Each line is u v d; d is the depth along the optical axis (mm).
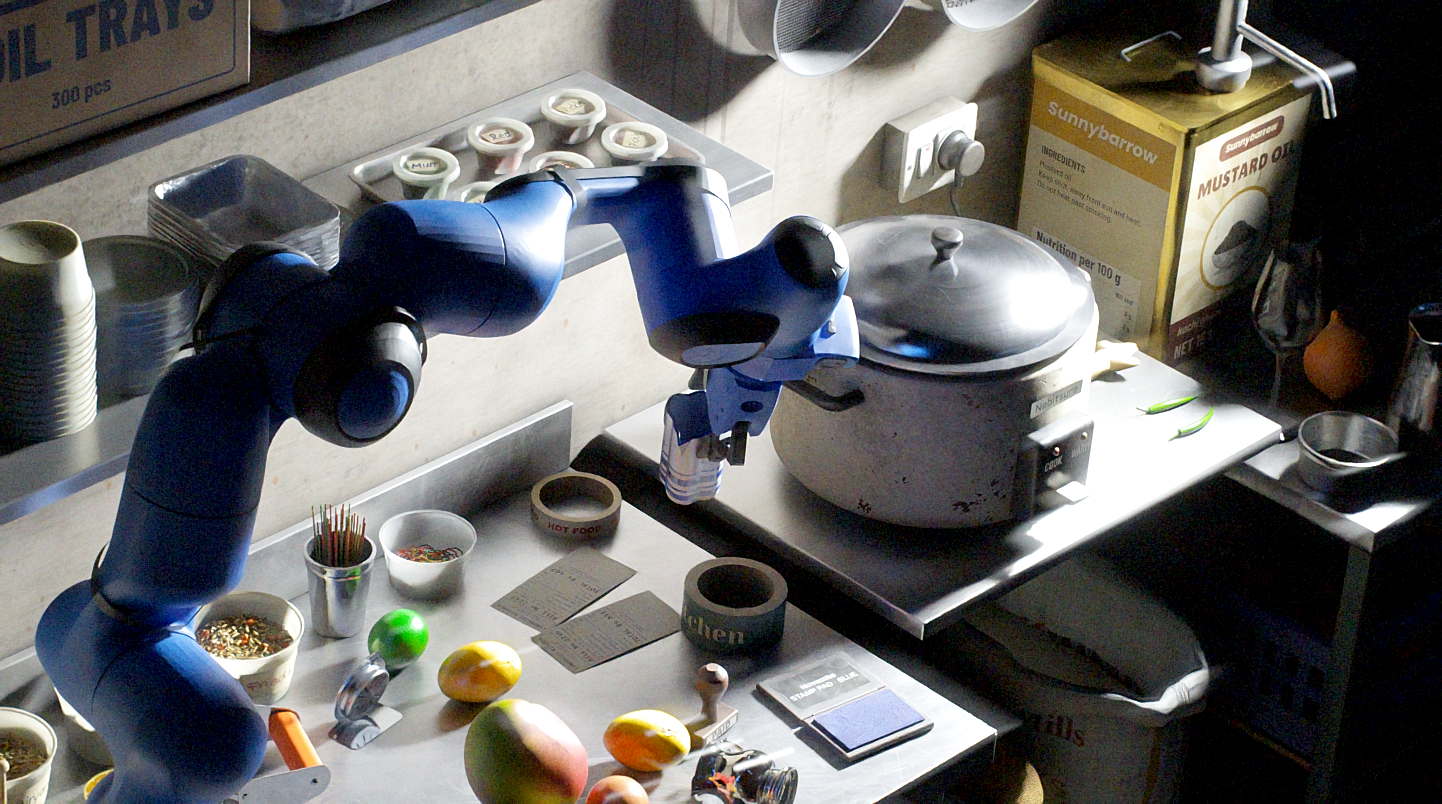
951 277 4140
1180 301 4567
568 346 4230
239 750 3272
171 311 3499
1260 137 4541
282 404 3242
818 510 4222
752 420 3683
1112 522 4246
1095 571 4630
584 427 4309
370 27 3444
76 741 3808
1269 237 4649
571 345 4233
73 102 3217
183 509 3229
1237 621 4651
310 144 3815
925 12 4436
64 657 3350
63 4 3165
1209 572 4674
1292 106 4562
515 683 3922
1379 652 4602
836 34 4296
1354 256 4876
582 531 4174
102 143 3242
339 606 3981
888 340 4084
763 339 3500
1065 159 4579
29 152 3207
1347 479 4438
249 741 3279
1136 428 4399
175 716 3263
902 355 4079
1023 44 4599
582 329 4235
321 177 3831
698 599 4019
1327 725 4554
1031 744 4491
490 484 4211
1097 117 4521
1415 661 4694
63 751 3824
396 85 3867
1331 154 5002
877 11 4294
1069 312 4159
